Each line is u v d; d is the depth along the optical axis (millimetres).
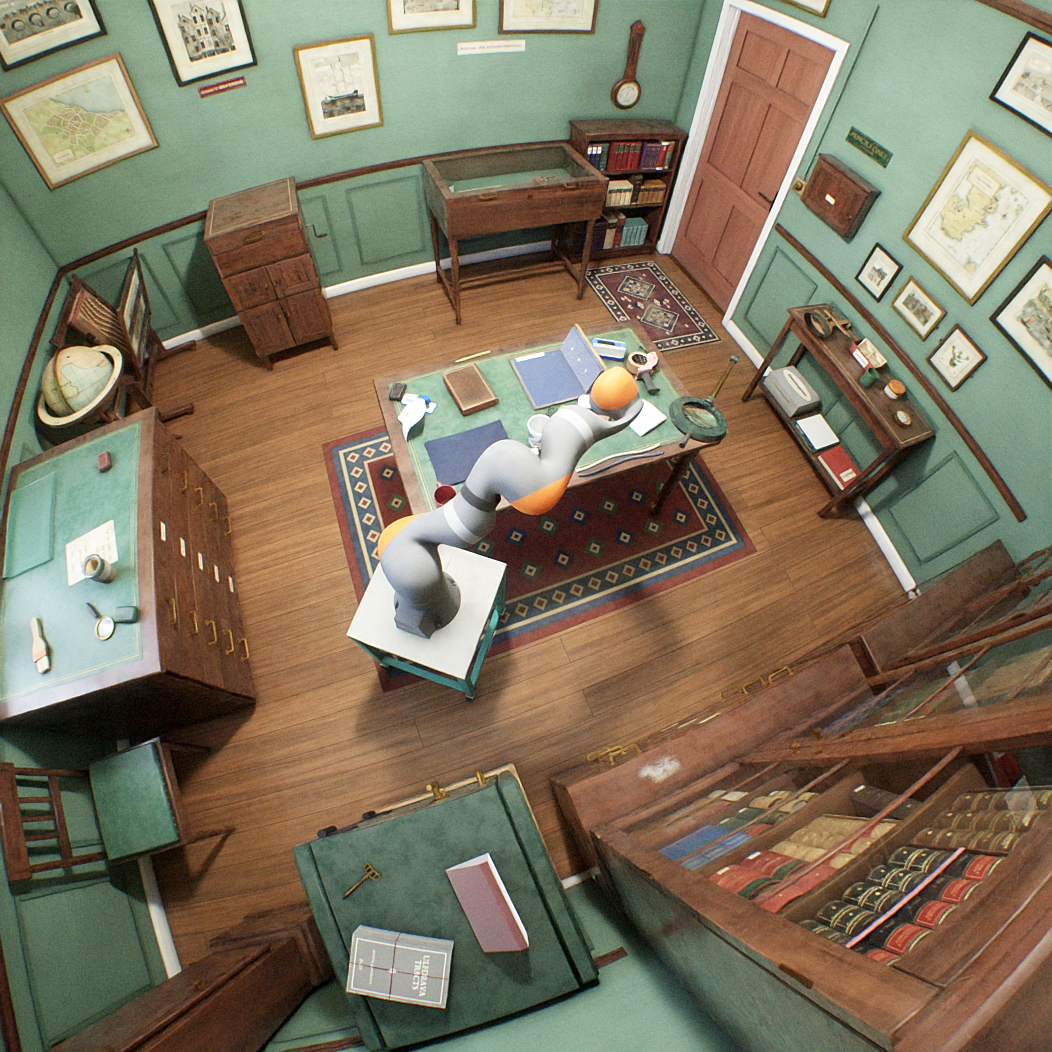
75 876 1280
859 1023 227
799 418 2833
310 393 2981
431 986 841
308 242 2527
